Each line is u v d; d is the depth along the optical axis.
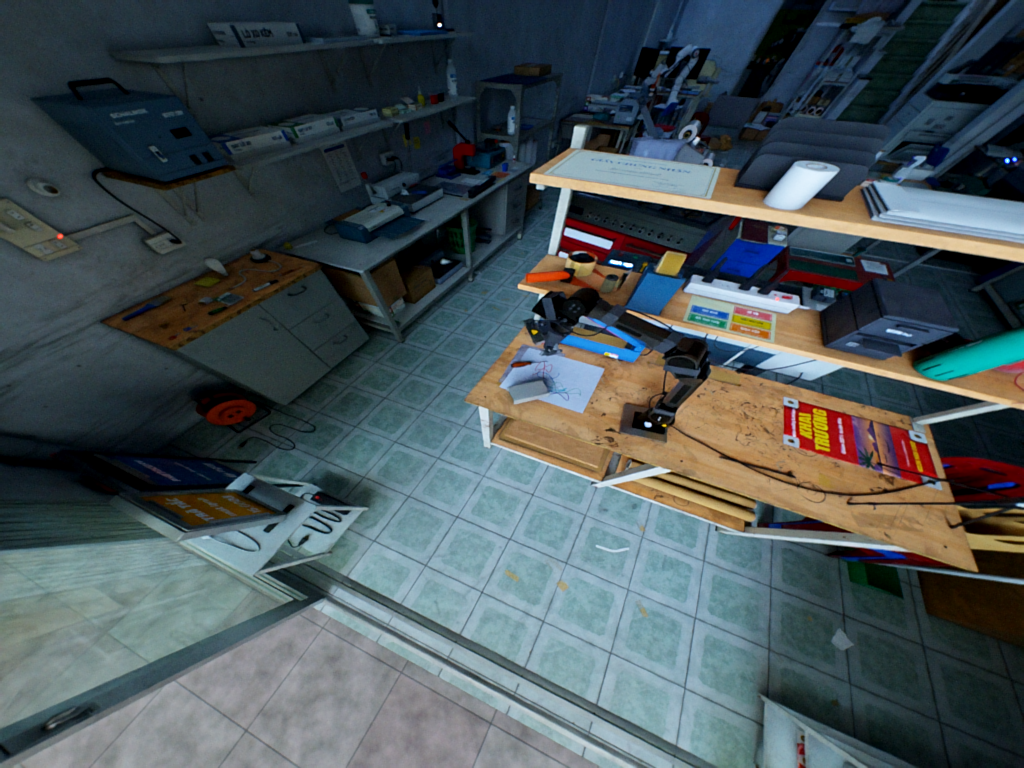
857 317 0.624
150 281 1.312
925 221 0.427
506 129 2.653
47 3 0.843
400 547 1.419
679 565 1.394
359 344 2.118
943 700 1.136
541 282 0.810
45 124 0.929
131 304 1.297
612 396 1.014
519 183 2.583
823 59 5.941
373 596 1.297
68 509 1.014
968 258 2.965
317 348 1.809
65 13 0.871
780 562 1.409
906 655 1.214
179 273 1.383
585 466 1.457
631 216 1.850
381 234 1.672
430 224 1.855
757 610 1.296
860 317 0.617
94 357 1.281
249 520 0.878
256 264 1.515
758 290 0.740
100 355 1.293
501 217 2.700
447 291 2.450
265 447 1.719
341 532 1.387
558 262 0.873
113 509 1.135
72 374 1.250
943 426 1.888
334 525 1.404
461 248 2.661
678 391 0.705
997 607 1.142
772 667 1.185
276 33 1.147
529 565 1.383
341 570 1.358
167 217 1.259
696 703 1.120
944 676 1.177
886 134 0.453
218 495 0.978
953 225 0.421
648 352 1.101
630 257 1.357
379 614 1.264
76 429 1.347
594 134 3.999
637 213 1.816
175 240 1.273
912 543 0.750
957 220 0.416
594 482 1.572
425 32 1.589
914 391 2.057
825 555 1.429
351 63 1.553
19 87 0.868
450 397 1.957
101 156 0.996
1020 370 0.615
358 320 2.174
